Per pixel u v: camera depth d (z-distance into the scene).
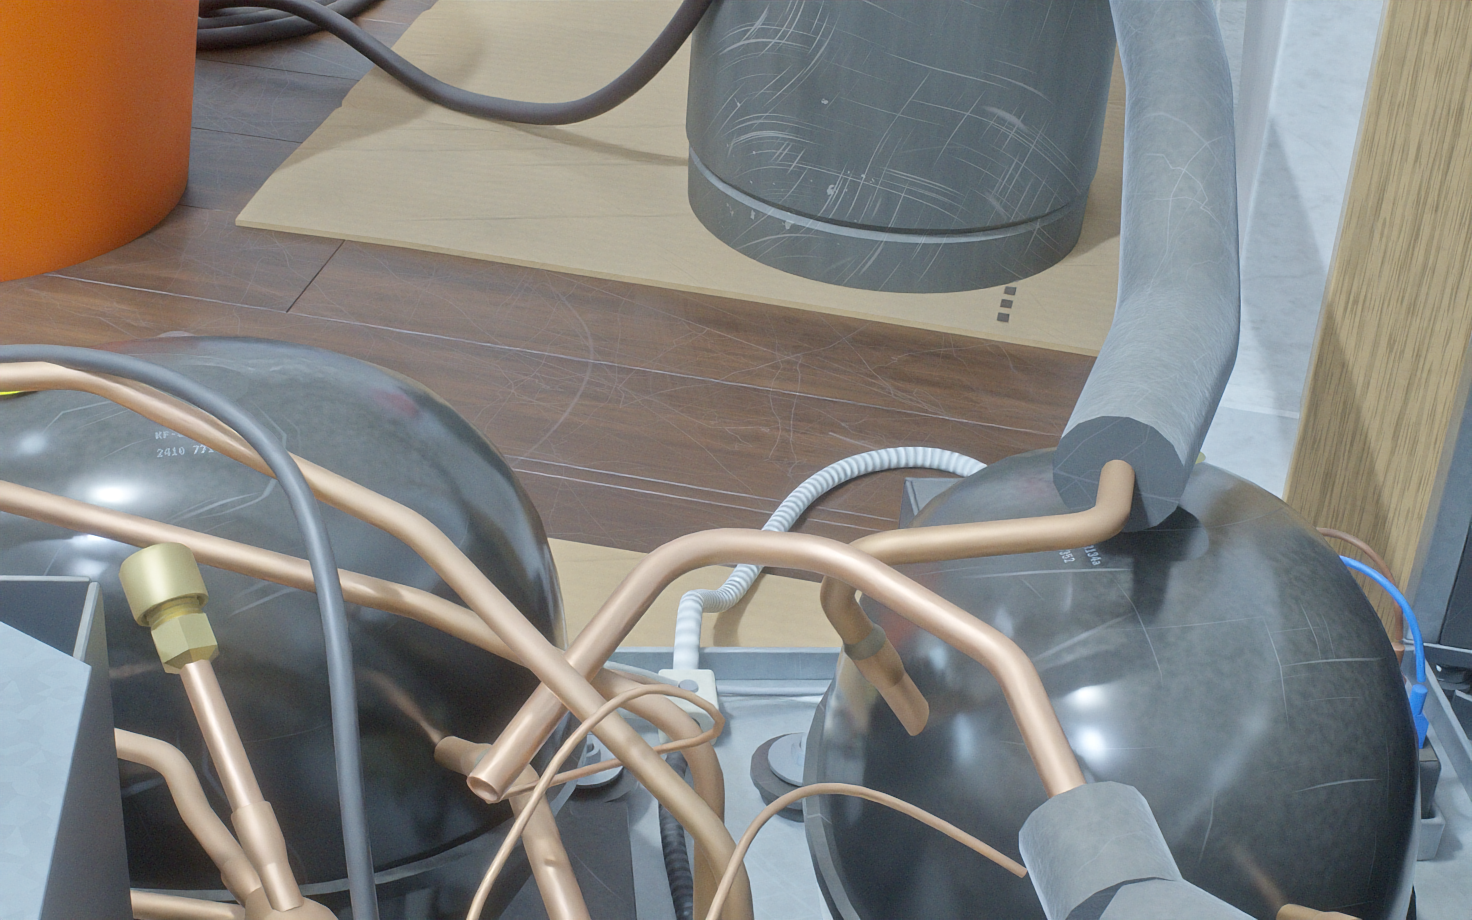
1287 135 0.802
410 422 0.604
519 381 1.004
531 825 0.522
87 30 1.008
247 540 0.564
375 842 0.590
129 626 0.558
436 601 0.508
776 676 0.811
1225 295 0.625
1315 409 0.825
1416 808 0.582
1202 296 0.619
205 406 0.491
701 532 0.527
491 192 1.146
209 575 0.561
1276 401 0.845
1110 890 0.446
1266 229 0.821
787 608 0.872
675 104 1.249
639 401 0.997
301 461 0.495
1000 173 1.061
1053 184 1.084
